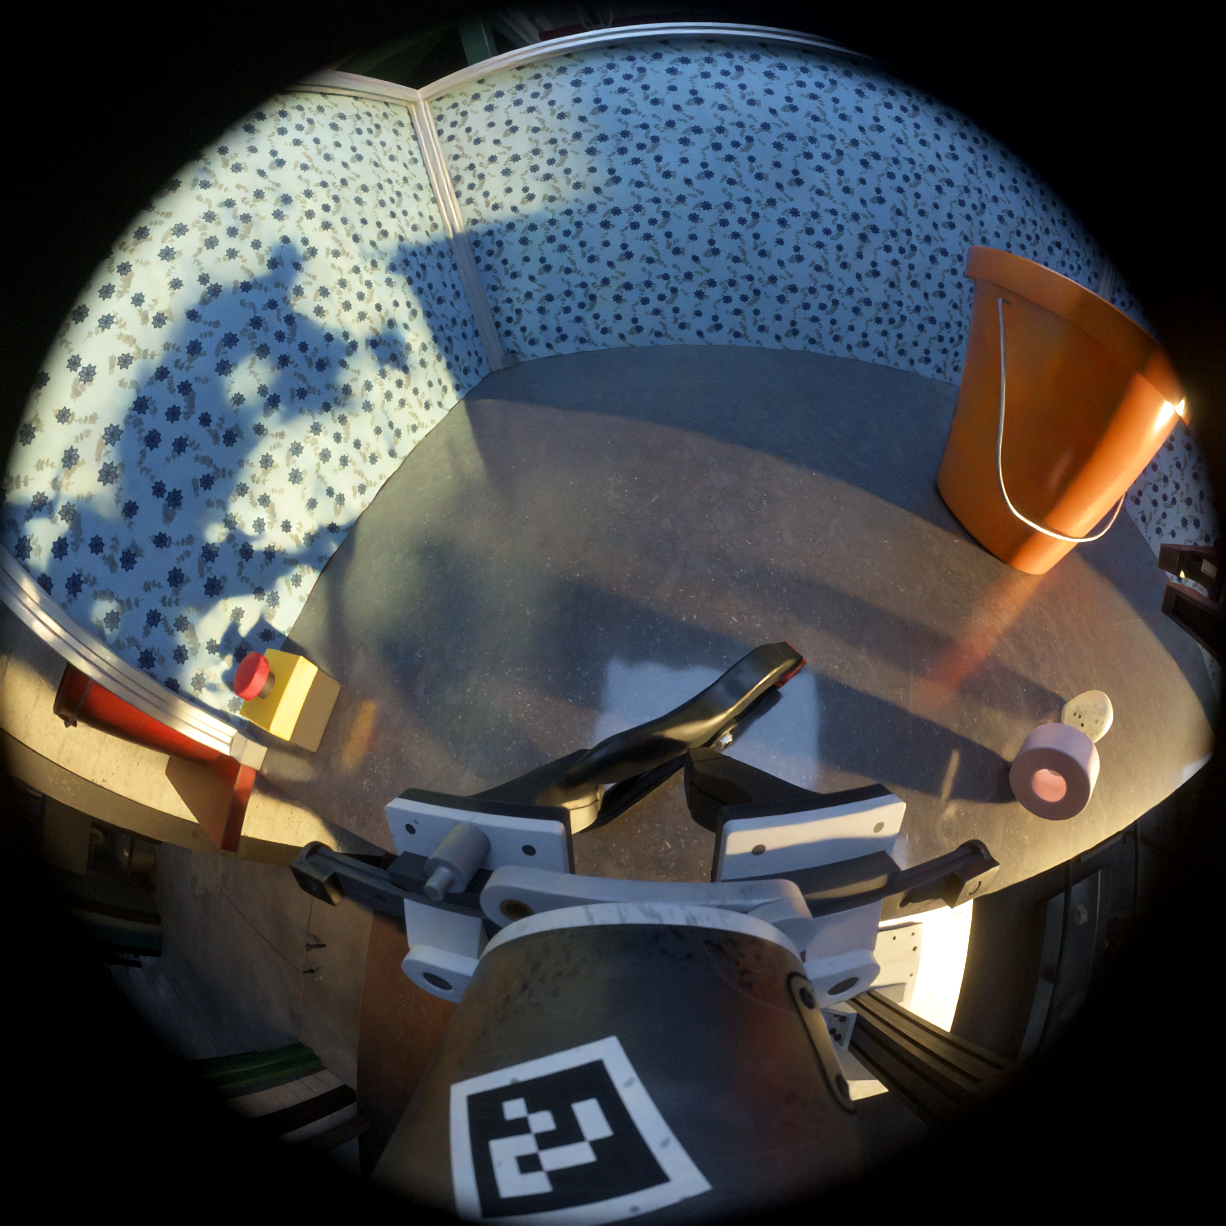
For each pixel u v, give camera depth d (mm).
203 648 217
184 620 195
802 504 308
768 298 493
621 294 547
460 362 587
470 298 540
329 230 208
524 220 417
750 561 279
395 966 658
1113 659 136
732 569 277
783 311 507
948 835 138
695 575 279
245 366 202
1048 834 103
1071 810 81
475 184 338
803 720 204
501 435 471
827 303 463
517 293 556
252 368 212
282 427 277
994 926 412
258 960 577
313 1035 431
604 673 245
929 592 234
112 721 145
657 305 557
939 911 284
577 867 178
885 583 247
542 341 654
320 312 266
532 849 64
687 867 170
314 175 127
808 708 208
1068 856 84
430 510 392
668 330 602
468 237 441
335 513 383
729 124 203
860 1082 145
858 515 291
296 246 181
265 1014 424
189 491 183
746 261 440
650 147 273
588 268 505
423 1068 438
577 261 492
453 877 53
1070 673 155
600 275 518
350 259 266
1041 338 83
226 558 238
